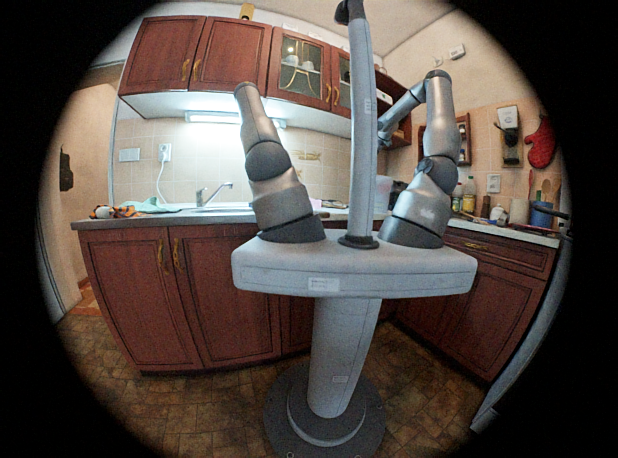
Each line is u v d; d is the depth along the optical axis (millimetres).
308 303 733
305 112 875
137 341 451
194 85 561
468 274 224
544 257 285
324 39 1000
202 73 561
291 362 777
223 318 589
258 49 625
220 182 978
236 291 591
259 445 349
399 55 1057
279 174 333
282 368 735
